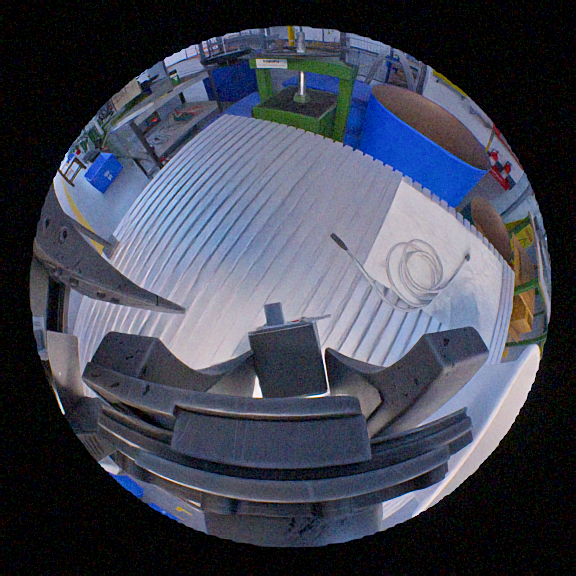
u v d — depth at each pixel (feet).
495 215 2.247
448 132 1.997
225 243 1.399
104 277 0.203
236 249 1.385
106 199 4.986
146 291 0.280
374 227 1.391
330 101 2.214
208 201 1.491
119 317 1.308
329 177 1.501
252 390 0.407
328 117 2.209
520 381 0.437
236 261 1.369
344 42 3.669
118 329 1.286
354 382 0.264
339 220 1.412
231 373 0.278
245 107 3.445
